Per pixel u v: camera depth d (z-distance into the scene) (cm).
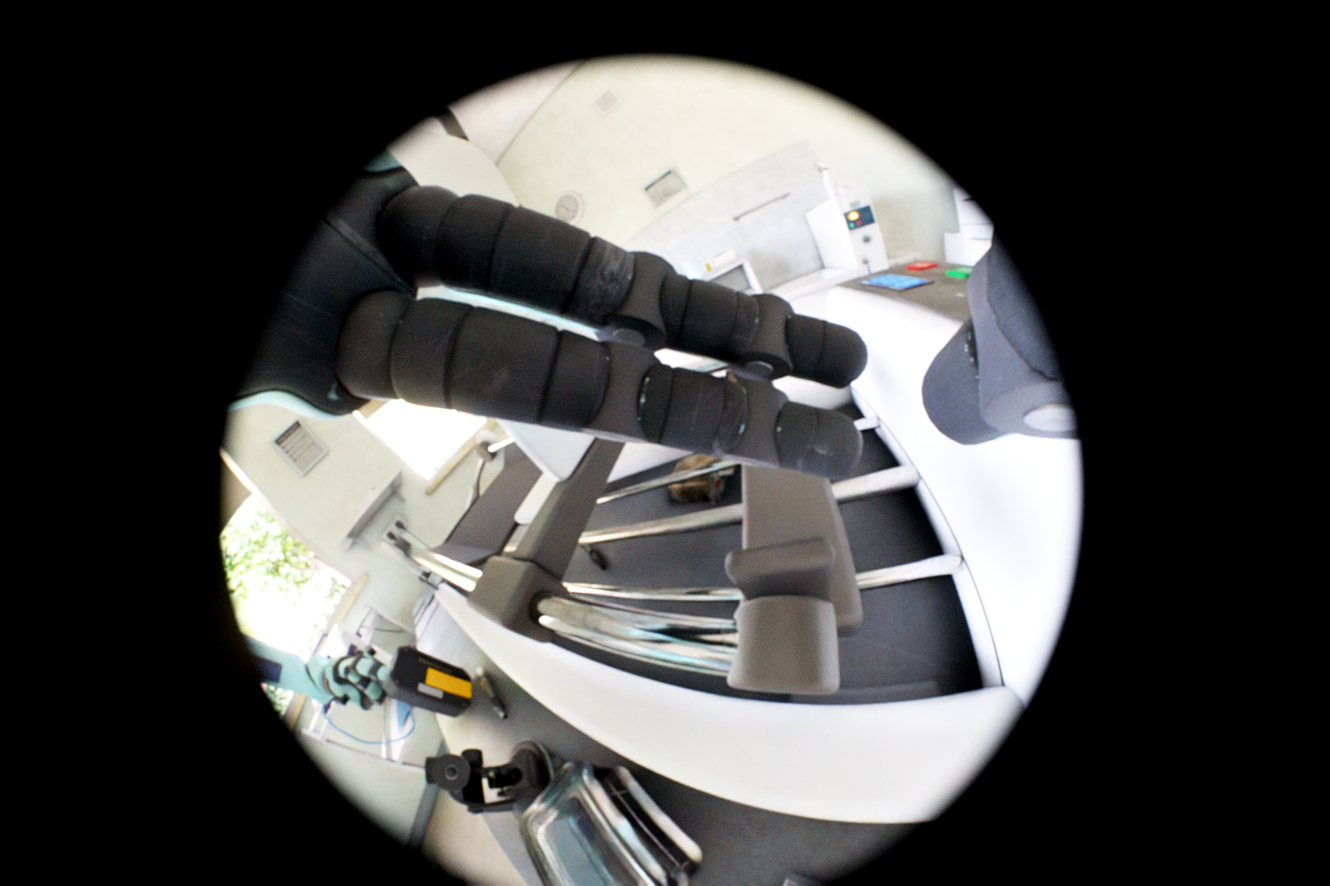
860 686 8.0
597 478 13.7
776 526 12.6
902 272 8.7
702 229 132.8
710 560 19.7
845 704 7.3
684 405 5.5
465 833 36.7
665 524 19.7
